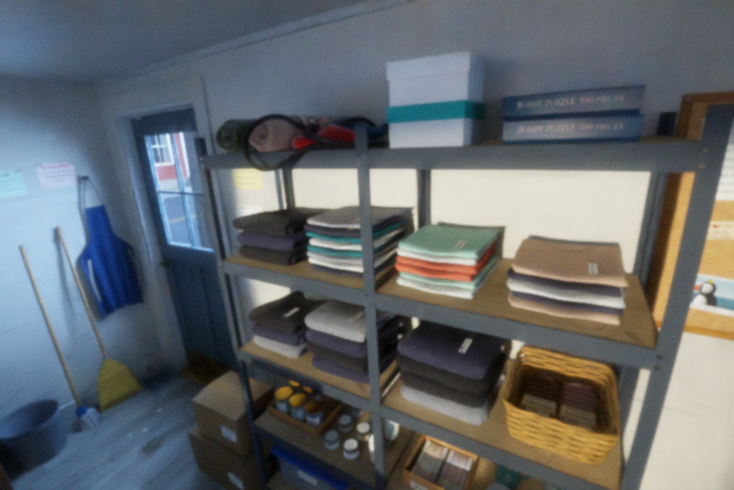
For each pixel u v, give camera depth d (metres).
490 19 1.047
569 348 0.766
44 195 2.160
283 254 1.236
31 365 2.187
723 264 0.916
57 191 2.216
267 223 1.223
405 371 1.118
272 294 1.954
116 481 1.917
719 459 1.053
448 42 1.126
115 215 2.530
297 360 1.377
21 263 2.097
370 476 1.310
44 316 2.071
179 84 1.837
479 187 1.208
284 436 1.512
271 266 1.261
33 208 2.120
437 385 1.053
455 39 1.113
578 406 0.979
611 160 0.632
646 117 0.924
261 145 1.115
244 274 1.297
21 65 1.703
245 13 1.256
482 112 0.919
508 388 0.997
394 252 1.227
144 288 2.768
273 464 1.880
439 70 0.790
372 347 1.066
